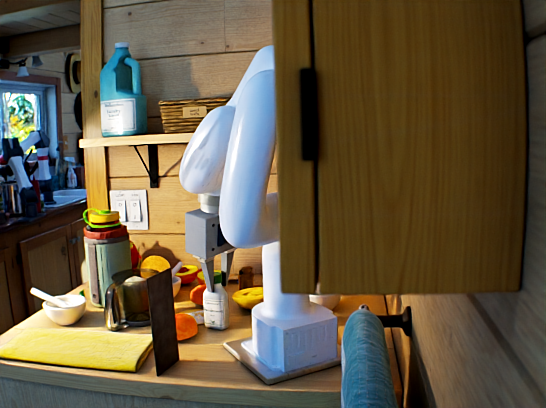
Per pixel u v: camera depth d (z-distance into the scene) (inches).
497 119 9.16
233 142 29.04
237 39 52.98
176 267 50.16
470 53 9.04
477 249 9.61
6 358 34.09
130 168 56.90
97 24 54.23
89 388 32.68
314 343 32.96
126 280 41.88
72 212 119.79
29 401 34.33
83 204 122.04
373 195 9.73
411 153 9.51
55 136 151.55
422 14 9.05
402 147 9.51
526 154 9.35
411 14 9.08
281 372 32.15
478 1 8.85
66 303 42.30
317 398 30.39
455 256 9.69
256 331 34.29
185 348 37.14
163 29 53.88
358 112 9.53
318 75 9.52
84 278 124.09
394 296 37.94
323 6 9.29
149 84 55.06
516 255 9.51
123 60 51.18
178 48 54.00
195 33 53.48
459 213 9.55
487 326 12.12
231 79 53.75
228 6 52.53
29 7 77.85
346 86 9.48
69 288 116.42
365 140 9.59
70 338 37.67
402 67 9.27
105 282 45.18
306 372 32.53
